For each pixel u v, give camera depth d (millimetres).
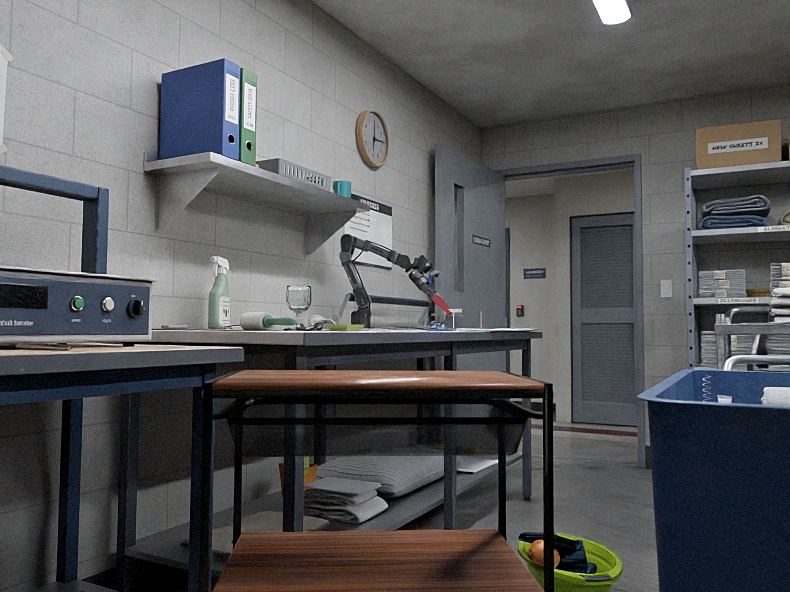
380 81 3672
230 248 2576
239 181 2352
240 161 2188
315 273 3079
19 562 1809
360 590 1202
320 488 2352
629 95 4325
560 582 2093
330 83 3226
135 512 2031
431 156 4249
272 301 2796
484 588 1215
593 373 6435
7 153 1804
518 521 3130
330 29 3236
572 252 6580
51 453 1899
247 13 2694
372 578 1260
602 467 4380
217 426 2492
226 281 2353
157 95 2271
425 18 3274
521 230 7592
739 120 4206
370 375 1410
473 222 4468
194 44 2430
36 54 1884
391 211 3742
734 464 983
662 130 4424
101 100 2072
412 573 1287
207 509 1171
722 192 4230
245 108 2210
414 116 4042
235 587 1211
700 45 3561
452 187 4212
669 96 4338
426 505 2503
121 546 2004
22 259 1835
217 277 2338
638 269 4438
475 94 4327
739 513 979
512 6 3147
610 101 4441
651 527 3050
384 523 2268
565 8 3162
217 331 1813
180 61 2367
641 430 4374
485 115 4750
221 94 2125
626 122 4538
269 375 1387
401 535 1524
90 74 2039
